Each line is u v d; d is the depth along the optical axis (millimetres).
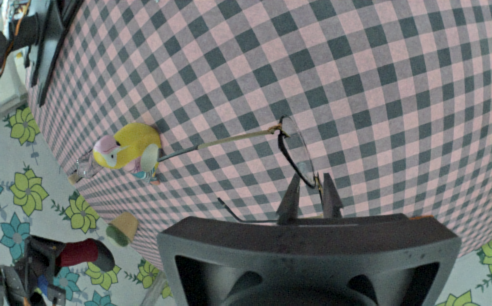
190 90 194
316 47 144
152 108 219
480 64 88
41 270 146
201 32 160
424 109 138
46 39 174
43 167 401
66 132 329
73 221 452
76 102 261
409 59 122
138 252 630
